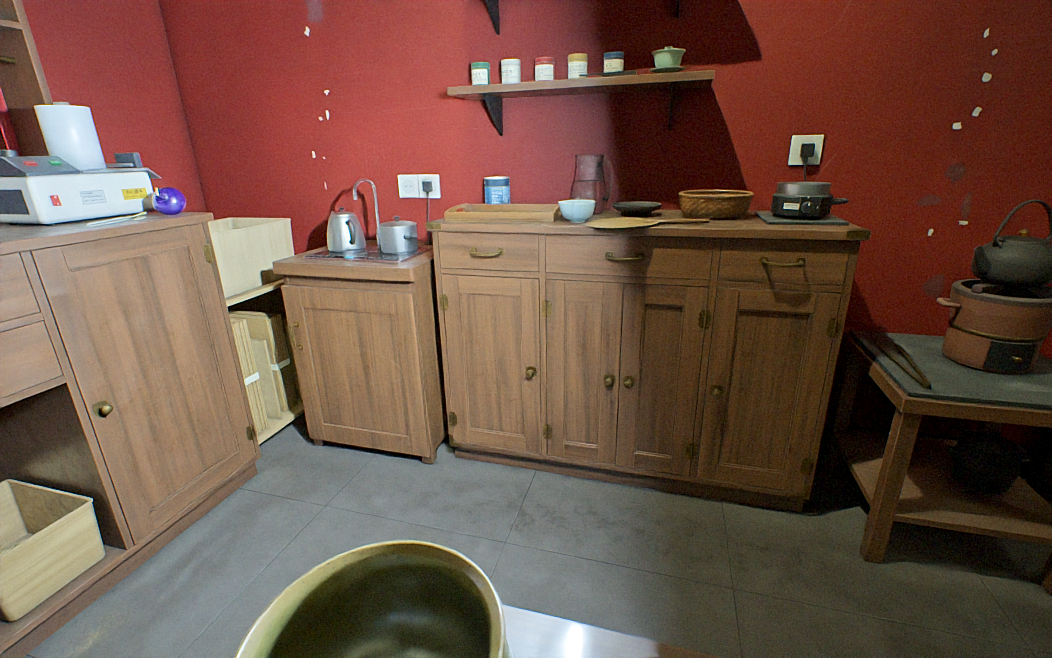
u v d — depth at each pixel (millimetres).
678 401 1452
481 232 1456
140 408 1301
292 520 1507
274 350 1926
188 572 1328
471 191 1826
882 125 1417
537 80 1518
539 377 1557
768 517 1471
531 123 1688
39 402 1185
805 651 1081
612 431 1546
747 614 1169
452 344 1609
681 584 1254
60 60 1644
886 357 1330
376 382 1695
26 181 1176
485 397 1647
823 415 1347
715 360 1382
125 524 1279
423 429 1693
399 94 1785
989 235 1430
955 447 1357
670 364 1430
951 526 1216
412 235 1581
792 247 1236
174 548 1411
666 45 1504
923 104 1376
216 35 1913
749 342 1347
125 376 1258
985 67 1315
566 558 1342
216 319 1495
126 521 1281
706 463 1491
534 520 1482
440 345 1754
